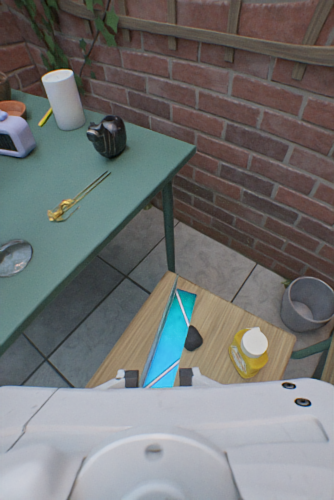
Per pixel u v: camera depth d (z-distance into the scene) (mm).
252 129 800
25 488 74
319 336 1008
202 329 590
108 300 1130
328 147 686
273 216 978
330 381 350
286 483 81
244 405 123
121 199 462
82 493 82
